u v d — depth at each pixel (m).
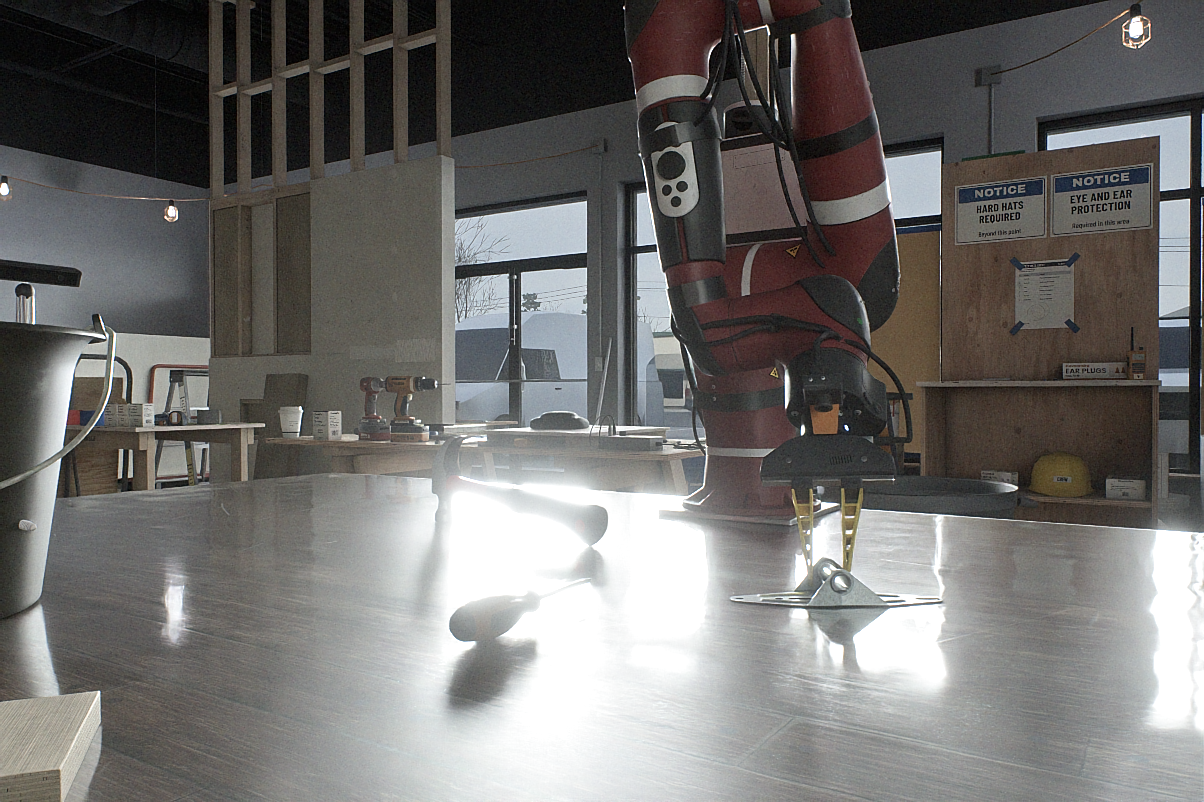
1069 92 5.470
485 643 0.642
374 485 1.750
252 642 0.645
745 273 1.192
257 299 6.604
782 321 0.918
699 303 0.982
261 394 6.423
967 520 1.255
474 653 0.617
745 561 0.953
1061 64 5.492
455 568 0.917
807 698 0.525
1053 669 0.579
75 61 8.179
